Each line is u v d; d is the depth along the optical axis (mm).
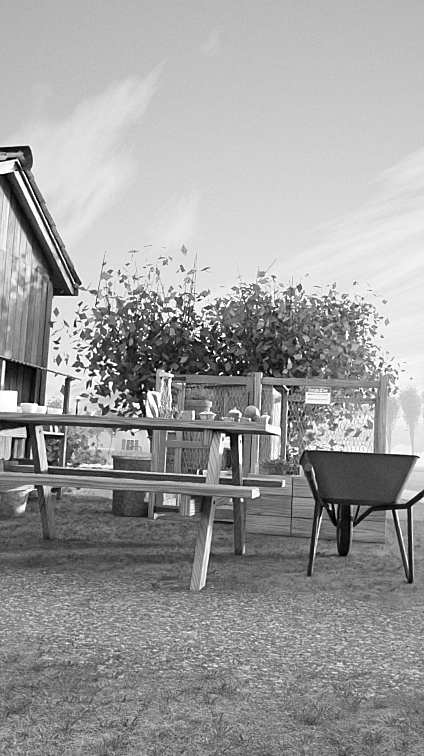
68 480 3229
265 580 3488
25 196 7388
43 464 4428
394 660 2202
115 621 2513
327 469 3750
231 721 1633
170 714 1656
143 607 2757
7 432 4054
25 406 3903
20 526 5200
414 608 3003
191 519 6361
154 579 3362
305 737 1531
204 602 2906
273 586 3340
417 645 2397
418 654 2286
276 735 1565
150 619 2569
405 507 3633
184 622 2550
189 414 3890
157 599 2917
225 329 9118
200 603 2883
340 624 2644
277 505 5484
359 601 3091
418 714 1741
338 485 3757
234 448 4086
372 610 2920
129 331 8918
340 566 4007
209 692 1822
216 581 3393
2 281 7310
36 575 3308
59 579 3240
